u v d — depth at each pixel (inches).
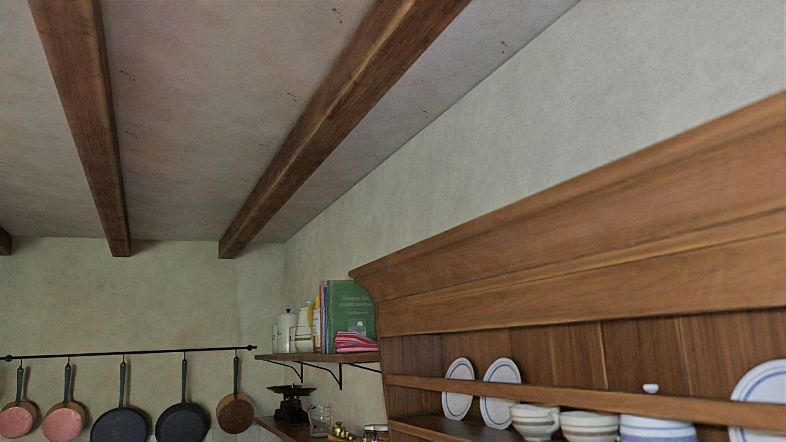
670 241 26.55
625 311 28.89
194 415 120.60
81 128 54.39
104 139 57.39
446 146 64.19
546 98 48.04
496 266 39.43
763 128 20.97
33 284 118.35
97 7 39.45
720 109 33.16
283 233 128.81
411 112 64.63
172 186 88.87
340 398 95.23
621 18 40.58
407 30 39.94
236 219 107.72
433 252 45.03
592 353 40.90
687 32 35.45
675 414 26.56
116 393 119.97
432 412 59.86
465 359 56.59
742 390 29.92
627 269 28.88
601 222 29.93
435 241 43.95
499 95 54.66
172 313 127.57
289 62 52.09
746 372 30.37
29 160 74.45
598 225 30.20
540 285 35.25
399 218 75.57
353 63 46.86
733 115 21.60
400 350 59.95
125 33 46.21
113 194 76.94
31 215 102.64
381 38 41.24
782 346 28.70
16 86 54.27
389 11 39.95
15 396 113.05
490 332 53.17
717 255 24.32
